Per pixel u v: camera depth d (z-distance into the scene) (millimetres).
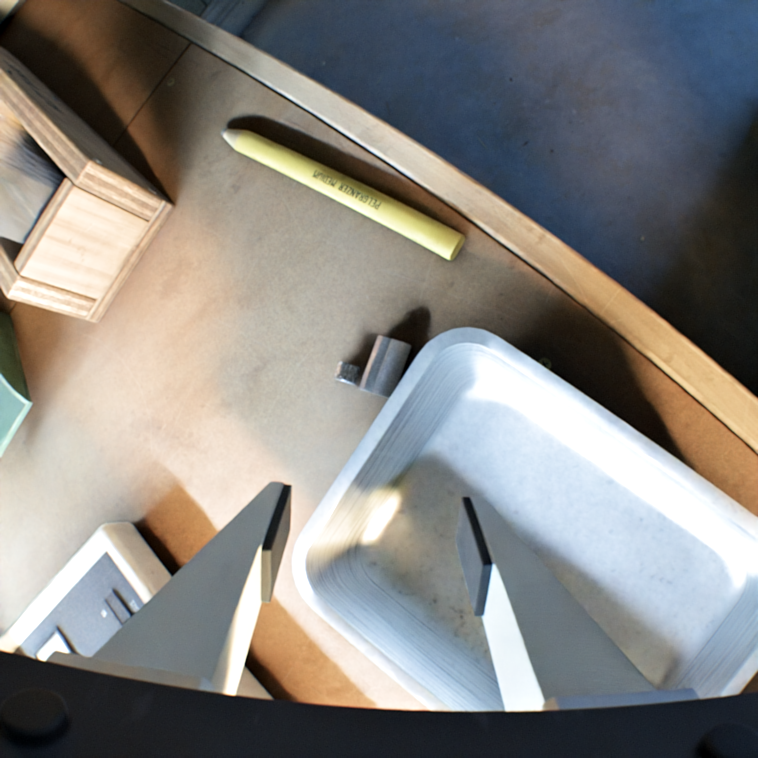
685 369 251
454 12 1317
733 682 191
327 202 327
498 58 1262
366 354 308
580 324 271
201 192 362
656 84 1124
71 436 380
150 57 401
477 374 274
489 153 1246
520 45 1246
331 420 311
